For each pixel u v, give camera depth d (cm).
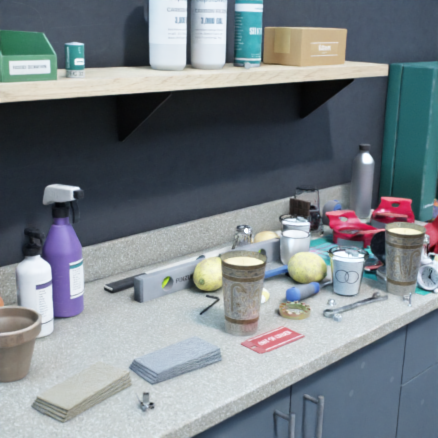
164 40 149.1
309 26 202.4
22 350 116.3
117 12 155.4
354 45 219.5
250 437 124.8
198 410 111.3
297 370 126.5
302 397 134.0
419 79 228.4
